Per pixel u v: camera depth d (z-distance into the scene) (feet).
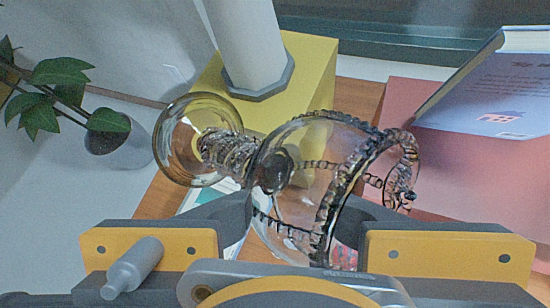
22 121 3.519
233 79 1.449
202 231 0.245
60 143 5.284
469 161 1.338
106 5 2.800
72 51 4.181
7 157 5.366
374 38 2.340
